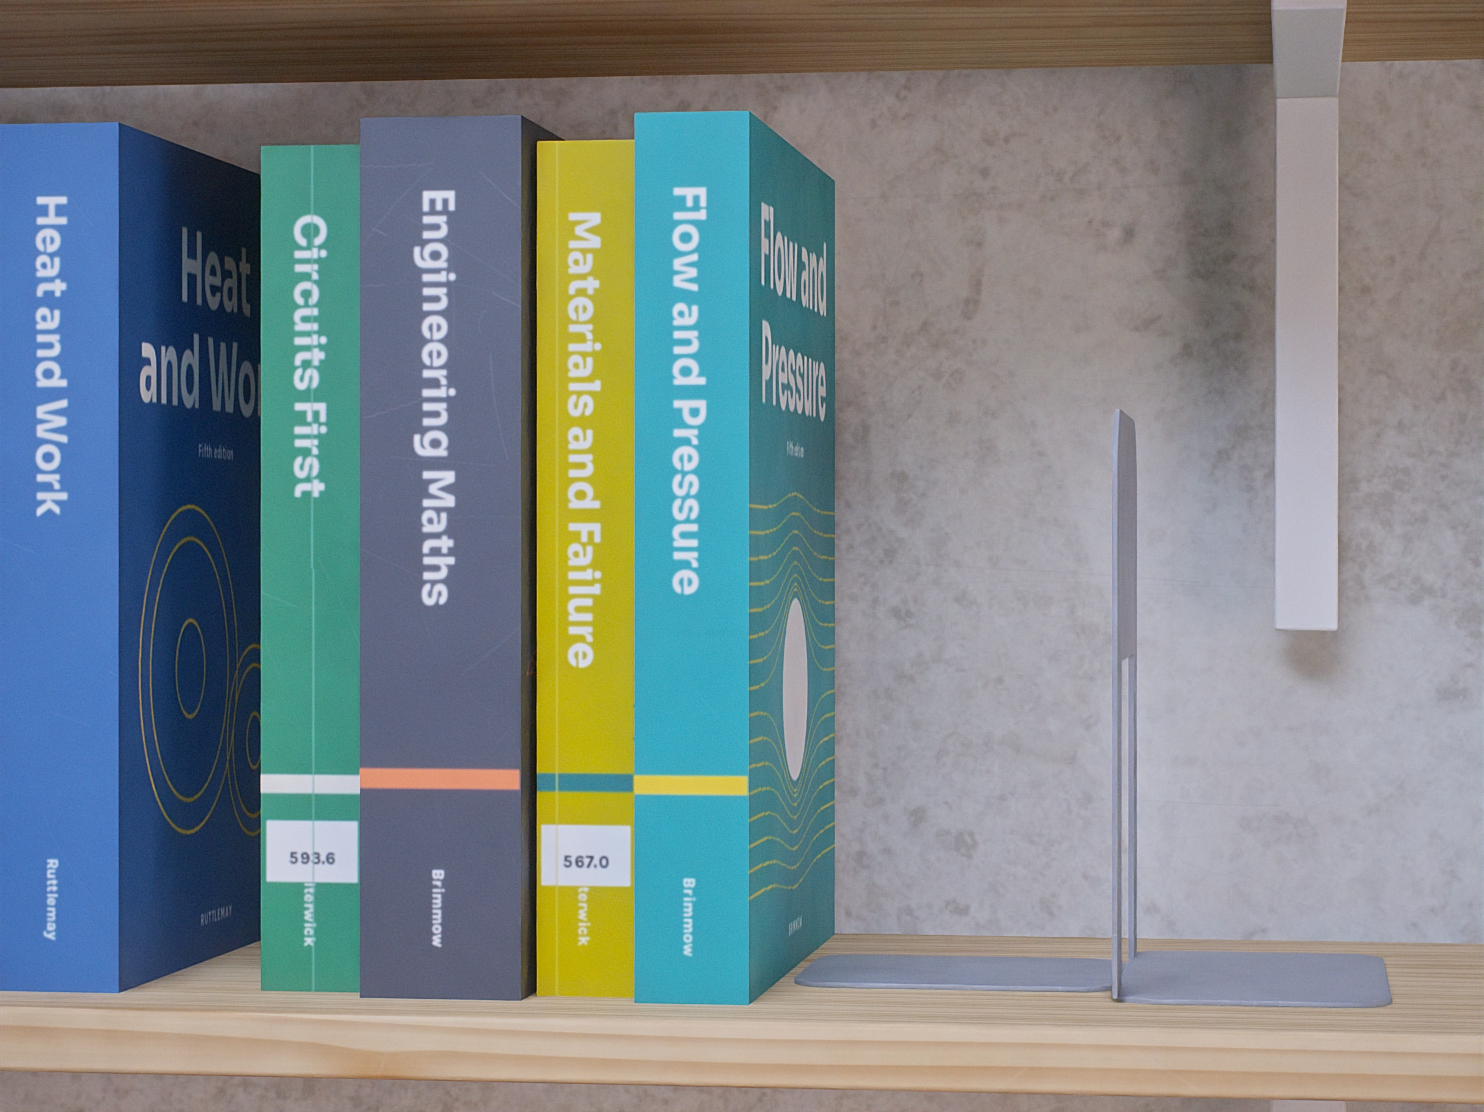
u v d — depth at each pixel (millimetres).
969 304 1213
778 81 1223
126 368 1040
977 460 1213
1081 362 1208
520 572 1016
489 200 1017
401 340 1021
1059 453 1209
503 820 1017
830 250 1183
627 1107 1231
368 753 1022
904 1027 966
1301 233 1165
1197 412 1202
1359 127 1194
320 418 1037
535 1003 1010
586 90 1233
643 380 1011
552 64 1179
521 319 1016
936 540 1215
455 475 1019
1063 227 1209
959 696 1214
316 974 1037
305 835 1038
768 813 1044
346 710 1036
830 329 1183
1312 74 1112
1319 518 1165
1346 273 1195
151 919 1063
